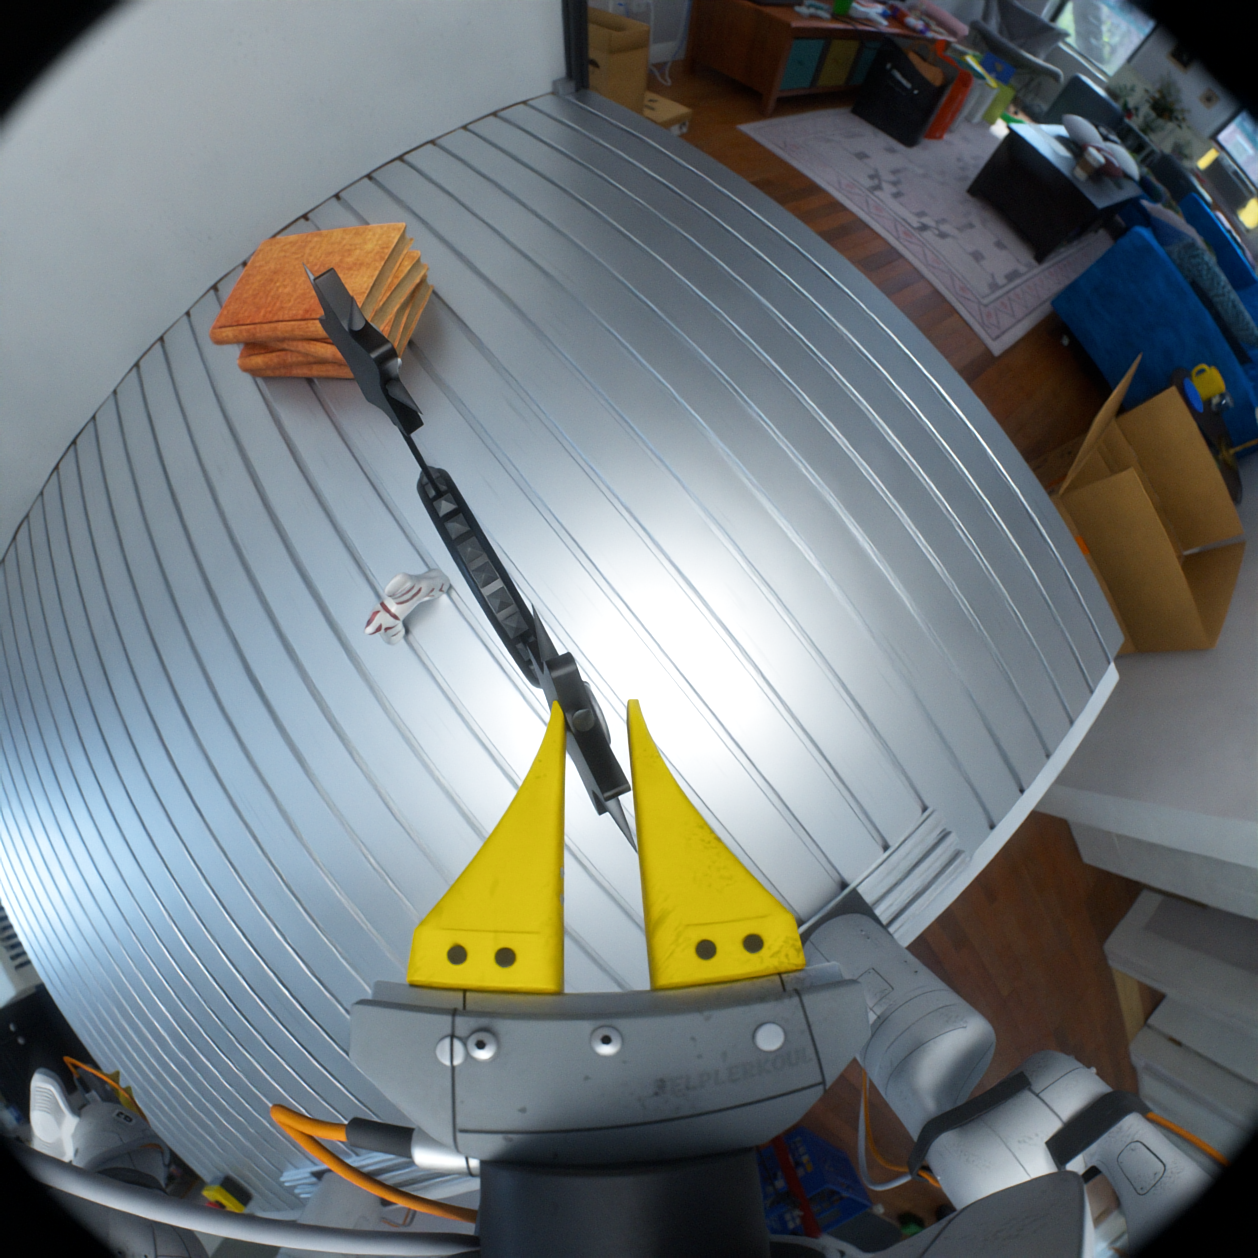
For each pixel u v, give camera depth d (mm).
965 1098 193
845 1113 1063
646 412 478
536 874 104
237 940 408
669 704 452
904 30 960
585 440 473
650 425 476
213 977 404
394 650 448
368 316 392
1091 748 784
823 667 471
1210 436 734
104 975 380
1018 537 481
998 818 450
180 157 275
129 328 420
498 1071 65
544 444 471
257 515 456
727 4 963
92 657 431
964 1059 201
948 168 1440
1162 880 786
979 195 1429
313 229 511
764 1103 60
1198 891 644
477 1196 625
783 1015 74
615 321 488
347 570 454
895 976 294
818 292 502
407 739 446
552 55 464
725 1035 72
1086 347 1146
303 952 412
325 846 427
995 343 1320
